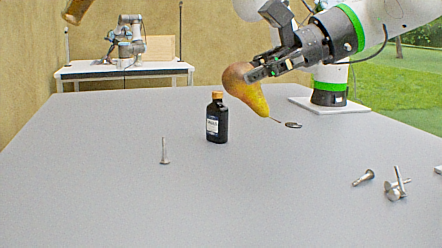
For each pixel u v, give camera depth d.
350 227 0.527
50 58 2.475
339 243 0.486
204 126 1.067
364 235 0.503
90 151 0.839
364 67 9.788
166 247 0.478
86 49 3.348
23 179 0.666
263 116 0.628
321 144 0.919
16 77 1.645
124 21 2.502
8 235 0.475
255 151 0.864
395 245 0.473
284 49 0.596
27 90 1.844
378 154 0.846
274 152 0.858
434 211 0.562
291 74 4.042
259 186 0.676
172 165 0.770
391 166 0.769
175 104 1.349
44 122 1.081
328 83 1.291
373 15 0.556
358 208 0.585
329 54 0.613
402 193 0.614
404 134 1.015
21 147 0.848
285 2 0.597
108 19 3.323
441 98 5.530
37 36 2.083
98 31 3.330
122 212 0.567
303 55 0.588
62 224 0.518
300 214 0.571
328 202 0.610
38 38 2.109
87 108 1.273
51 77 2.500
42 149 0.840
